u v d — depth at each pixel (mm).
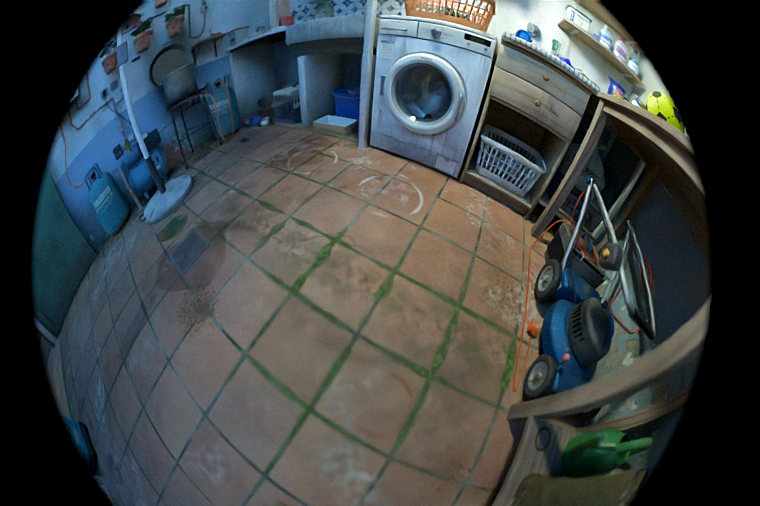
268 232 846
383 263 798
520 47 428
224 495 299
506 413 511
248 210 916
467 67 667
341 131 1349
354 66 1341
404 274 776
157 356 494
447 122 906
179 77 658
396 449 466
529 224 1029
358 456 449
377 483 405
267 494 343
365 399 542
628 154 466
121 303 557
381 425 503
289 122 1546
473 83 714
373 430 494
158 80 617
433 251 847
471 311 710
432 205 1009
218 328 604
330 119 1487
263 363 567
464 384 572
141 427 314
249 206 934
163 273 687
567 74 379
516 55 476
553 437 344
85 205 466
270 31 795
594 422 374
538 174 851
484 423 500
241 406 484
